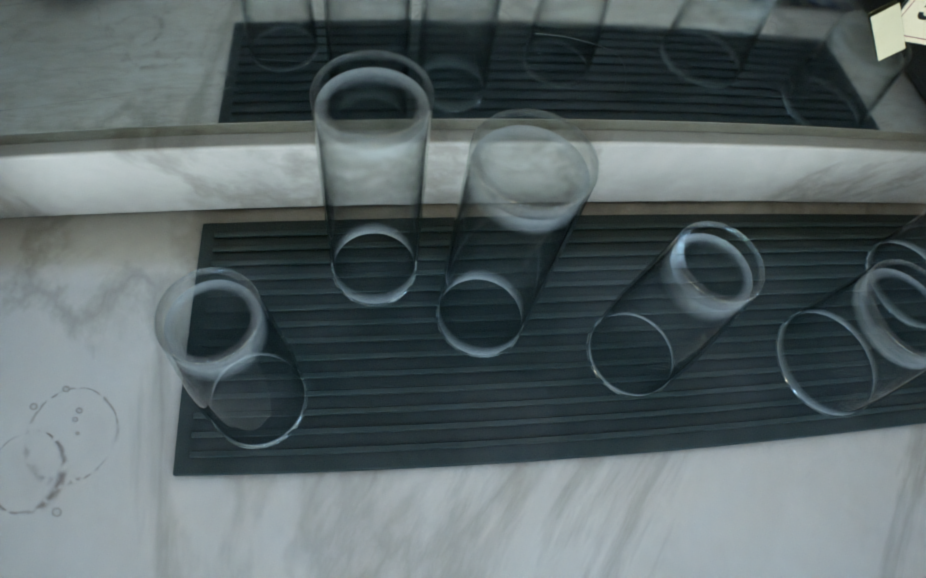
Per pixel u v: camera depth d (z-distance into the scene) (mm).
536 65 346
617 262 425
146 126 372
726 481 355
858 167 424
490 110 378
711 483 354
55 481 340
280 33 317
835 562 331
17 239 421
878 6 305
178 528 331
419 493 347
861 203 470
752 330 403
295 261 413
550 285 411
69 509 333
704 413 372
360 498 344
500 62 343
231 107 363
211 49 323
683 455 362
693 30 324
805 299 417
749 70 352
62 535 325
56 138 374
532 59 342
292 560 326
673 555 333
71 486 339
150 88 344
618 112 384
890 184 445
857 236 445
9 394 364
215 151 380
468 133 392
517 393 375
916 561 330
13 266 409
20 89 335
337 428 357
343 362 381
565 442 360
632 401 375
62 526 328
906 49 333
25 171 383
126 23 302
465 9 309
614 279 418
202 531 331
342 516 339
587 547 334
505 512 343
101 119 363
